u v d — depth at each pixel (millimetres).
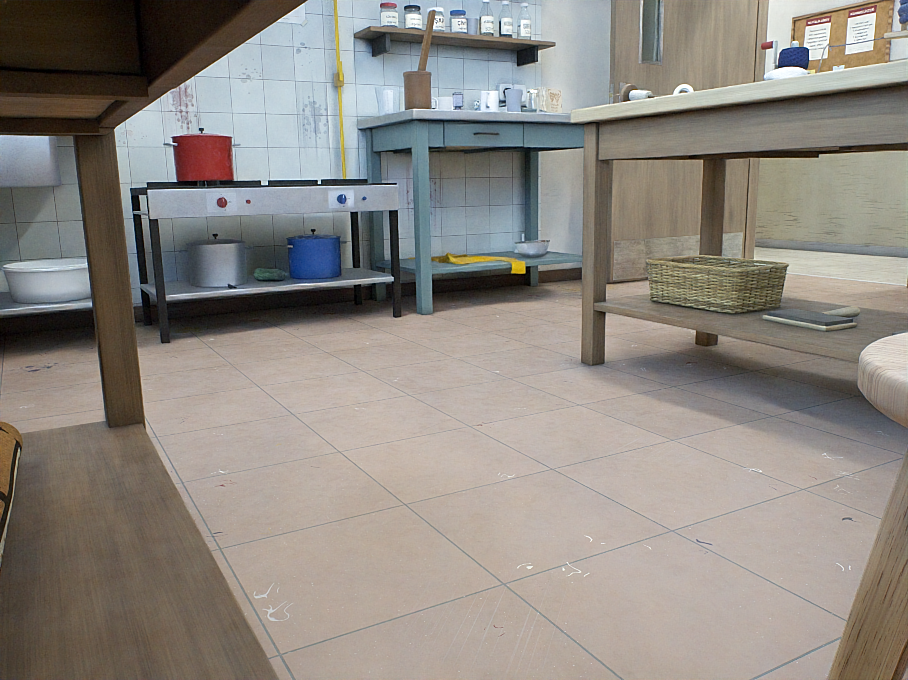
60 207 3157
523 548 1213
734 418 1849
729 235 4706
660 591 1078
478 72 3992
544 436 1745
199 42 445
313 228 3698
